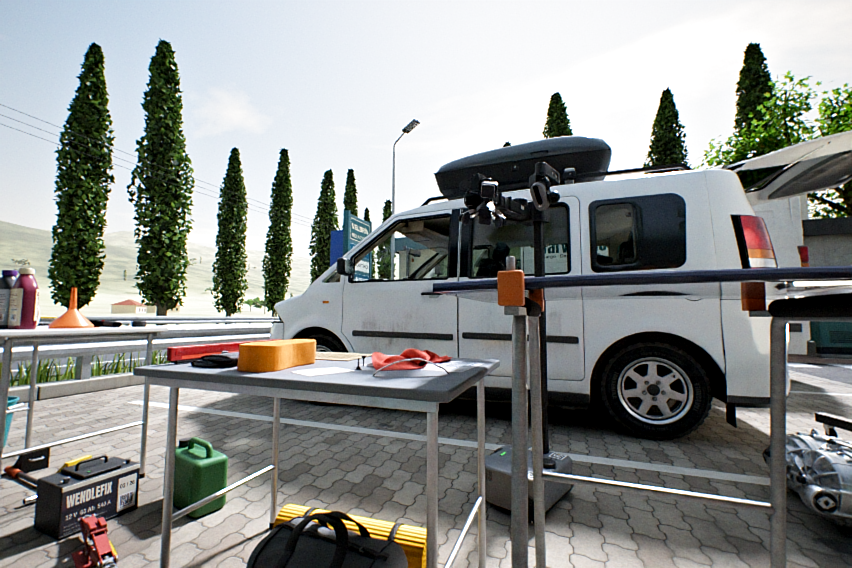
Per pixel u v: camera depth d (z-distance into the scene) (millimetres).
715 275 524
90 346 3709
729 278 518
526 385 678
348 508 1473
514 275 594
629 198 2493
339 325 3095
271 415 2860
